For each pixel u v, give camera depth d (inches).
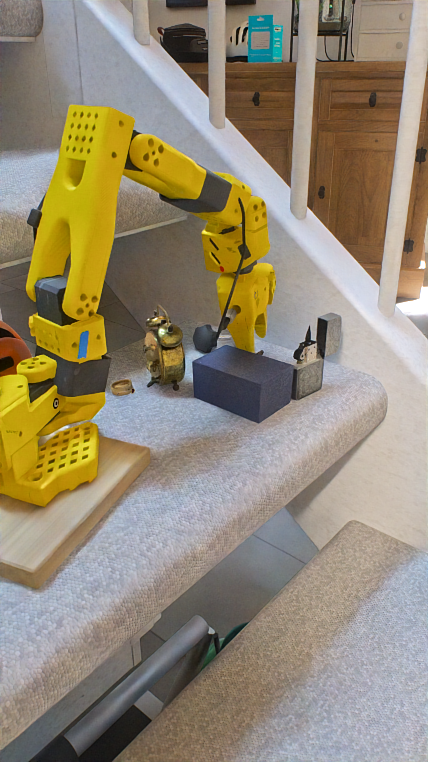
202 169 18.91
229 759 18.65
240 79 91.83
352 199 94.57
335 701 20.31
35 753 33.67
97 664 15.04
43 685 13.68
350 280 25.08
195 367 22.76
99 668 35.78
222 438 20.86
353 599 24.14
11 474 16.59
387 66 84.97
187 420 21.93
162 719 19.83
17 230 21.00
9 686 13.14
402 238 23.42
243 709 20.09
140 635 38.06
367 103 88.25
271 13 102.28
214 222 22.45
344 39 100.79
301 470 20.62
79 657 14.36
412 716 19.82
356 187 93.64
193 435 21.05
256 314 23.10
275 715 19.89
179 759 18.67
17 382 17.04
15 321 90.61
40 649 13.78
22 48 31.78
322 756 18.71
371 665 21.50
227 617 41.99
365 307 24.51
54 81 31.02
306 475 20.96
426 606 23.79
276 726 19.56
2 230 20.59
